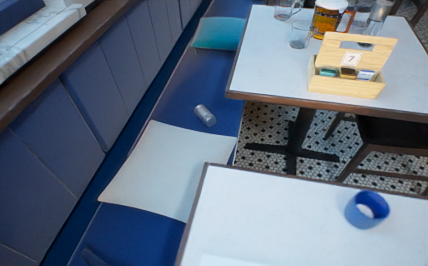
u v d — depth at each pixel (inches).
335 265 18.72
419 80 33.67
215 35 56.47
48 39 25.92
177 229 31.15
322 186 23.06
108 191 31.96
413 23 62.95
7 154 22.38
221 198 22.19
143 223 31.62
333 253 19.27
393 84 33.06
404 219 21.07
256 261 18.86
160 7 48.63
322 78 30.17
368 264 18.78
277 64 35.97
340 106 30.56
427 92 32.03
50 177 27.71
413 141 41.44
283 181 23.37
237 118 43.96
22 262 25.51
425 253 19.27
